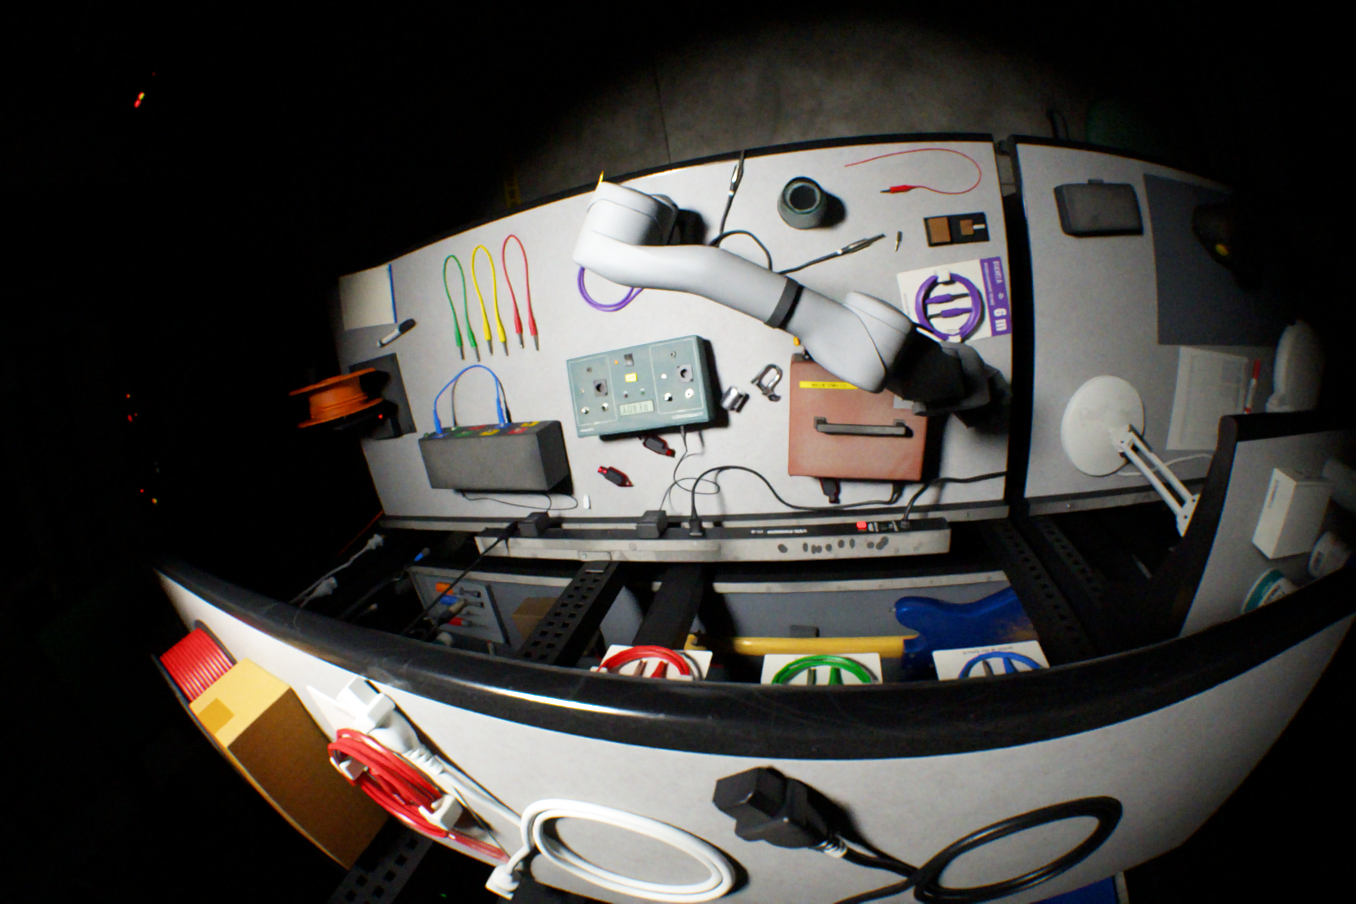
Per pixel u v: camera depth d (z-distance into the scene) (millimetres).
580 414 854
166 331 1741
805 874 194
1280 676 84
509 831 257
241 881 1482
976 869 169
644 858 222
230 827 1719
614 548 864
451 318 937
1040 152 563
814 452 739
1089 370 665
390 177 1655
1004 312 680
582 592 786
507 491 1056
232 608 274
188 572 327
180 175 1892
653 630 769
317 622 245
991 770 138
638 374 813
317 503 2509
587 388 843
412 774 241
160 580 391
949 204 646
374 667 214
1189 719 108
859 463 727
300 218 1840
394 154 1613
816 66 1190
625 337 863
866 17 1074
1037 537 712
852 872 186
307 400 2225
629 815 195
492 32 1339
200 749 1818
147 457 1783
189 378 2040
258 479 2560
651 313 836
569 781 200
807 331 352
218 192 1940
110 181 1181
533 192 1556
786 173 696
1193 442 625
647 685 184
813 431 728
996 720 133
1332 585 70
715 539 806
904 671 952
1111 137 656
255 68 1558
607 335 870
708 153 1381
